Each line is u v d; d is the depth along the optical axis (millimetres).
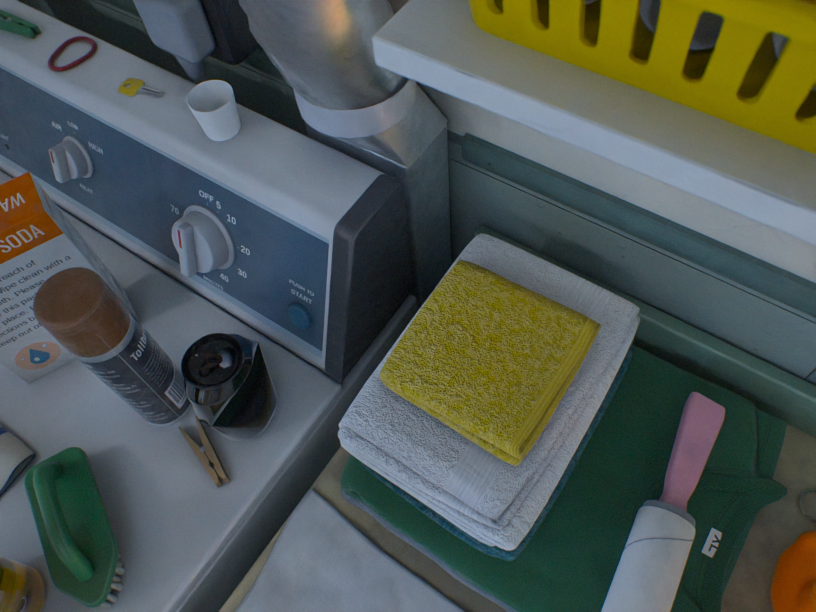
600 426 625
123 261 786
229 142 625
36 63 709
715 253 545
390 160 598
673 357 669
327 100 517
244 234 642
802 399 600
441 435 511
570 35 315
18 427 686
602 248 635
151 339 601
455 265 563
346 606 588
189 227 637
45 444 674
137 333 569
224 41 650
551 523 584
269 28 445
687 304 624
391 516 590
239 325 729
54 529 558
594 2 347
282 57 468
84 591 566
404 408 526
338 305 614
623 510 587
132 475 651
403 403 528
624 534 576
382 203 573
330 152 609
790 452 629
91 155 726
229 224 647
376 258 612
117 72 690
